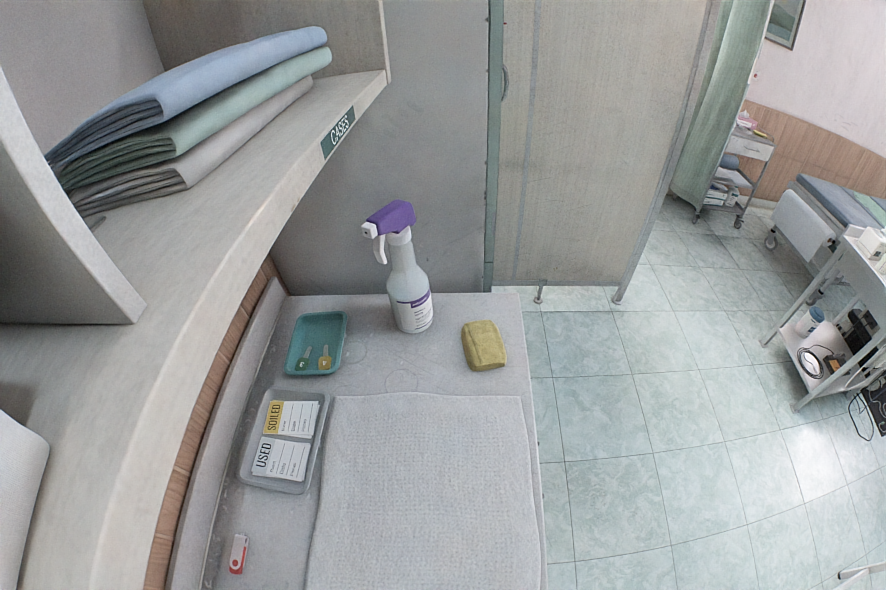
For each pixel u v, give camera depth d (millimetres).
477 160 497
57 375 80
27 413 69
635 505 1136
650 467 1228
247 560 364
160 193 168
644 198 1305
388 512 418
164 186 160
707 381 1463
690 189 1842
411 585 354
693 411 1369
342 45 318
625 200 1322
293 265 666
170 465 81
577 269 1641
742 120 1845
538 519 409
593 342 1652
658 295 1846
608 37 834
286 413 510
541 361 1595
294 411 513
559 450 1313
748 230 2317
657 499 1139
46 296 83
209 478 409
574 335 1685
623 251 1539
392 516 414
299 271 679
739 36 1069
